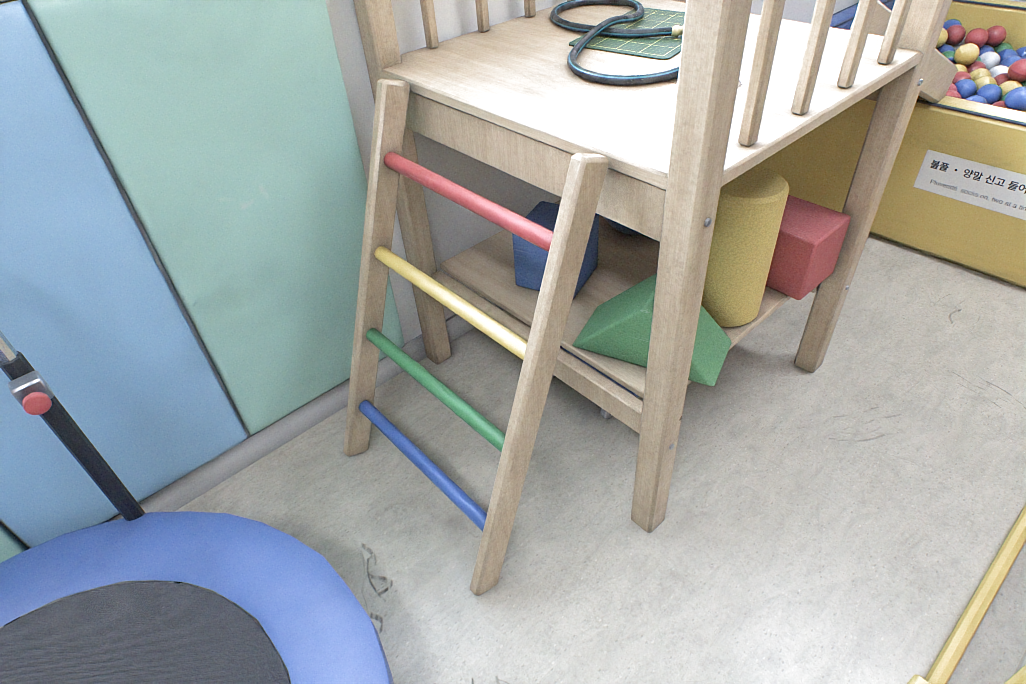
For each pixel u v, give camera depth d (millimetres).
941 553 1247
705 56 701
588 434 1533
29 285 1010
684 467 1442
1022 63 2102
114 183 1031
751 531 1309
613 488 1411
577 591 1236
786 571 1239
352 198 1345
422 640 1183
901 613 1165
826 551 1266
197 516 1158
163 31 975
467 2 1361
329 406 1616
